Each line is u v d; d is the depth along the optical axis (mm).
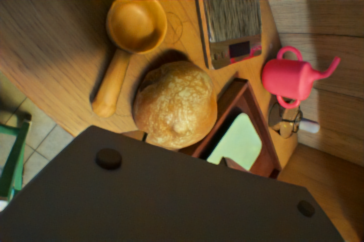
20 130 577
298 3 263
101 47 171
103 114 169
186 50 230
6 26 113
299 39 319
